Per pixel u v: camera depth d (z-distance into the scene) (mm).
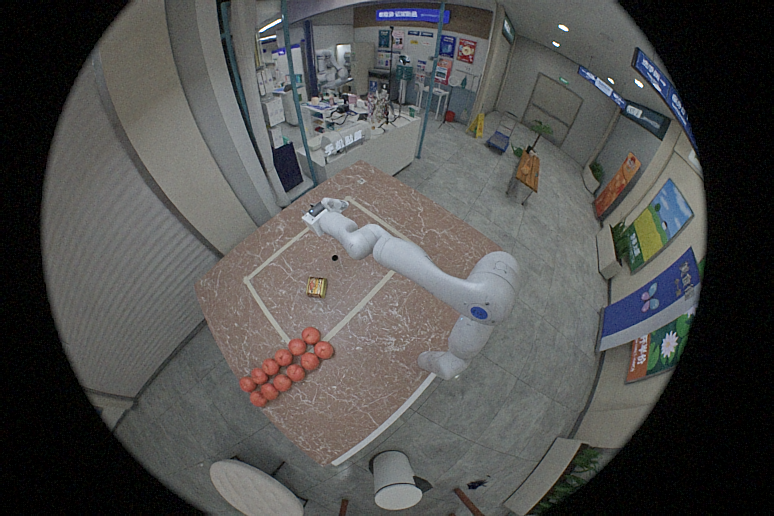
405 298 899
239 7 327
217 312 778
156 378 737
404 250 357
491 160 3254
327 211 568
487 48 2399
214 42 430
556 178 3214
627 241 1205
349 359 721
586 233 2242
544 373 1103
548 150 4174
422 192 2592
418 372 684
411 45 3446
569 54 1782
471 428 919
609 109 1939
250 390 533
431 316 843
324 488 495
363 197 1289
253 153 1139
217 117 771
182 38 258
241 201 1274
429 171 2883
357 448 447
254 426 860
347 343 765
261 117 948
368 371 690
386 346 761
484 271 244
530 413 849
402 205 1254
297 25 4357
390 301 890
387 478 469
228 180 1087
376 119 1890
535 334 1407
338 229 499
